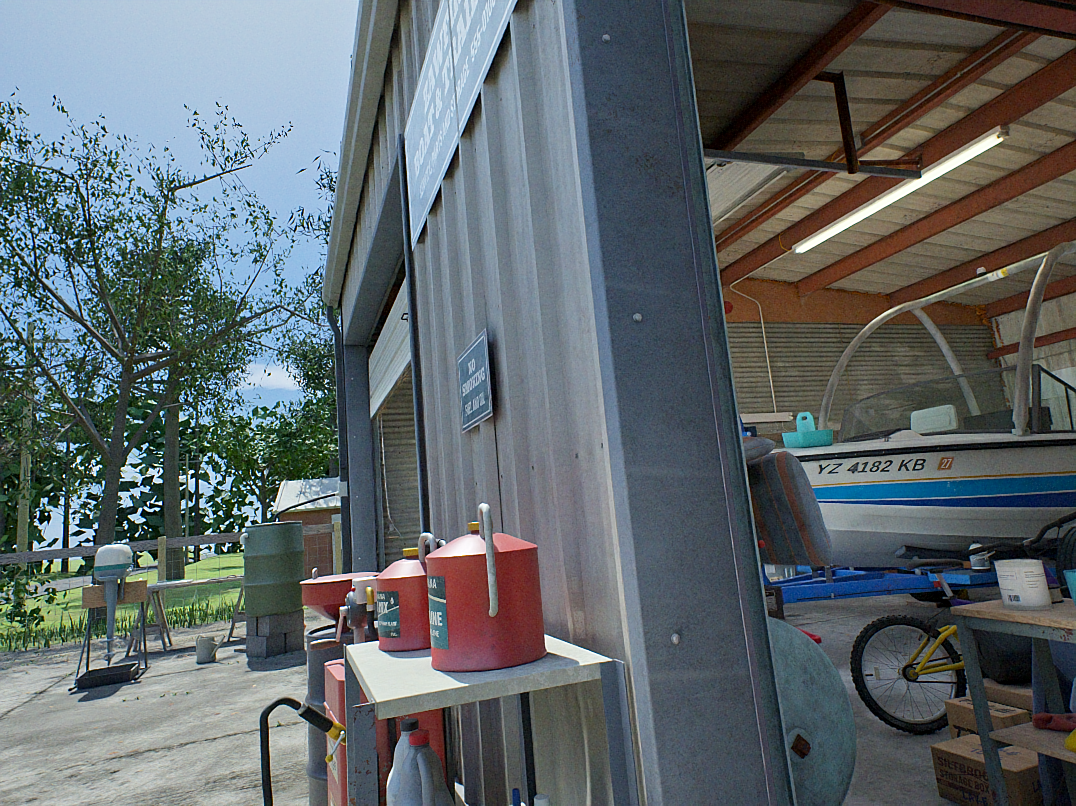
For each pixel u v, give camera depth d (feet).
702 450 4.469
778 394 30.284
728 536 4.412
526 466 6.289
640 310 4.513
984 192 23.489
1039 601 6.296
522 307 6.292
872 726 10.885
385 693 4.016
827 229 24.389
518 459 6.326
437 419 9.927
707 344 4.627
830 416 30.972
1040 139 20.668
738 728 4.181
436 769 4.778
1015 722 8.827
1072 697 6.866
